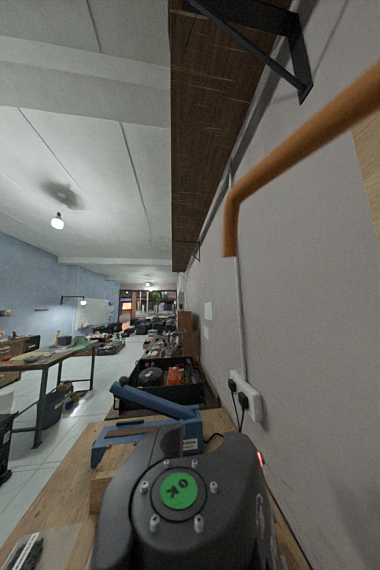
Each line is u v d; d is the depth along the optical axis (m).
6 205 1.923
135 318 9.498
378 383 0.190
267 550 0.052
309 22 0.286
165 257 4.120
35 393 2.003
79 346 1.866
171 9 0.306
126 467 0.066
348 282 0.223
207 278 1.121
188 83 0.412
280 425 0.362
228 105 0.460
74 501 0.369
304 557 0.292
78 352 1.768
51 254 3.691
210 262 1.034
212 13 0.288
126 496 0.052
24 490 0.932
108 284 7.034
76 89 0.788
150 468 0.067
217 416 0.658
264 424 0.425
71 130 1.115
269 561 0.051
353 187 0.217
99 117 0.910
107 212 2.108
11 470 1.029
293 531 0.320
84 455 0.487
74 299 4.575
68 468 0.447
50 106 0.853
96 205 1.958
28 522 0.331
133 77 0.776
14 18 0.667
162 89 0.796
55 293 3.822
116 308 8.049
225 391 0.738
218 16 0.288
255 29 0.330
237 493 0.053
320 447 0.263
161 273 6.158
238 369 0.594
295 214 0.320
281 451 0.358
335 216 0.241
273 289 0.390
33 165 1.385
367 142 0.195
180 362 1.273
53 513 0.347
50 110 0.871
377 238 0.185
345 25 0.225
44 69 0.717
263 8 0.304
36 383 2.267
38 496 0.378
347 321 0.224
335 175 0.241
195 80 0.406
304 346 0.297
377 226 0.185
